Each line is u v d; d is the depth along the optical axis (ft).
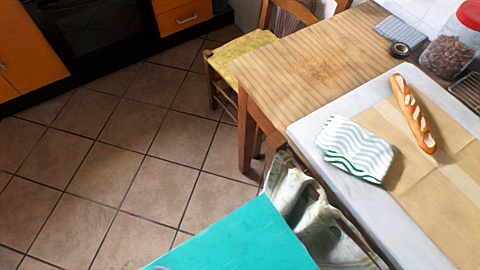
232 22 7.076
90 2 4.533
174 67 6.369
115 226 4.582
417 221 1.949
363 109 2.461
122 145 5.354
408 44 2.964
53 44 4.914
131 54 6.209
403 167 2.159
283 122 2.520
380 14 3.274
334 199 2.213
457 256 1.827
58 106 5.852
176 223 4.598
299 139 2.317
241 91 3.151
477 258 1.818
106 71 6.192
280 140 2.162
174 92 5.992
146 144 5.359
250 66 2.870
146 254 4.358
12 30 4.466
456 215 1.965
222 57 4.494
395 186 2.082
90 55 5.456
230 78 4.266
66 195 4.860
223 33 6.919
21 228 4.577
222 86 6.057
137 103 5.858
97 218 4.651
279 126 2.502
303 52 2.964
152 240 4.465
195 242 2.157
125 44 5.688
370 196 2.062
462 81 2.740
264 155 5.207
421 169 2.148
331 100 2.638
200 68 6.333
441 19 2.877
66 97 5.971
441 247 1.858
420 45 3.003
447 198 2.028
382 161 2.144
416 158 2.196
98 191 4.892
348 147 2.229
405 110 2.360
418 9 3.035
